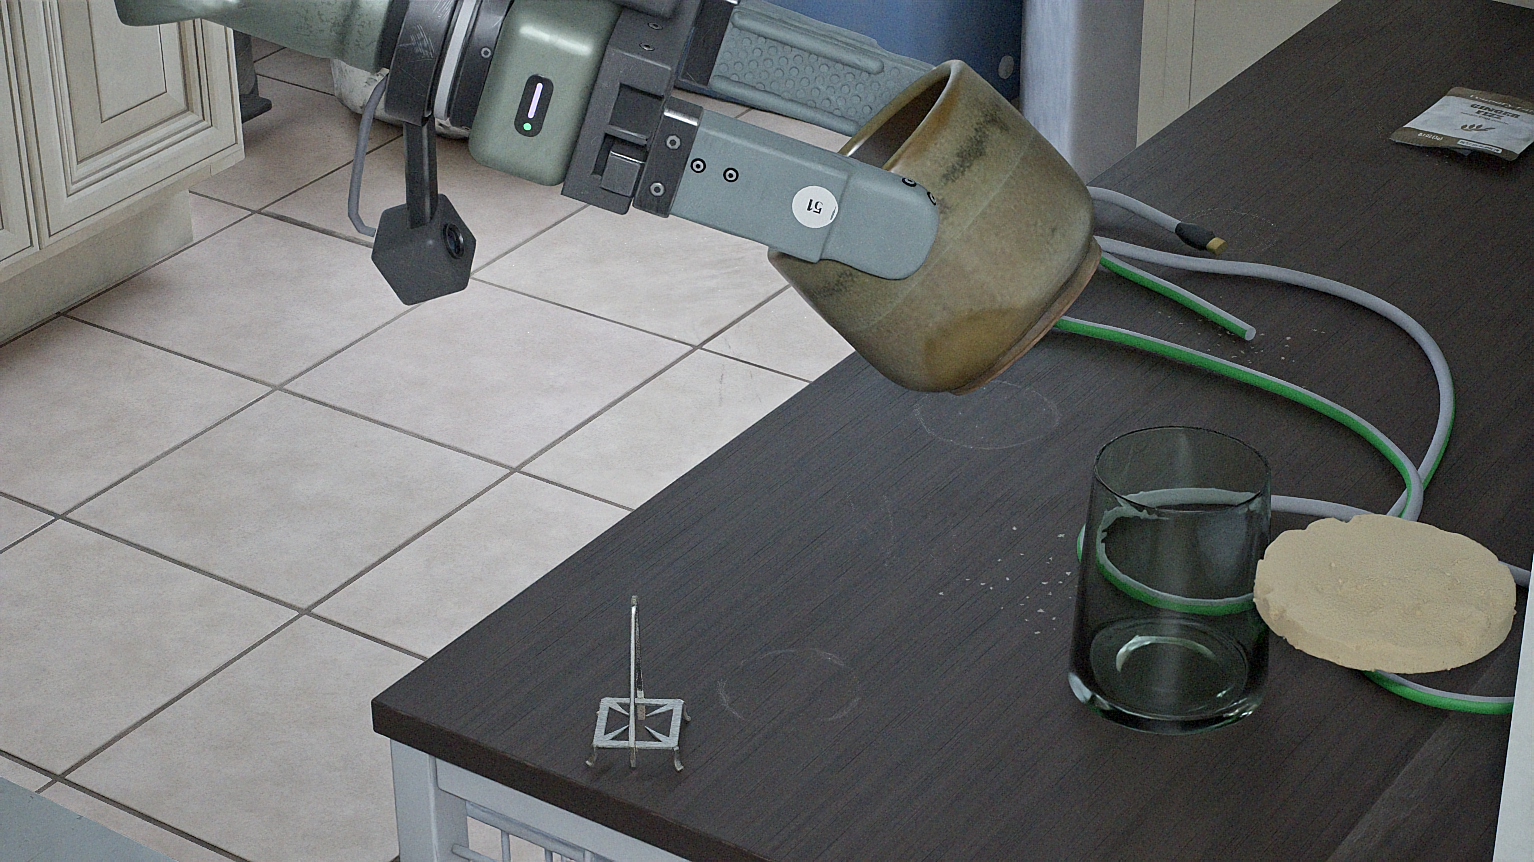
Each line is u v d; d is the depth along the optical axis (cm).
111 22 310.0
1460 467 128.5
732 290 331.4
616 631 118.1
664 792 108.9
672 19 89.7
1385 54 168.0
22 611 276.4
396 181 356.8
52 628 273.9
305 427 305.7
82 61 308.5
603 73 86.8
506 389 312.3
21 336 323.9
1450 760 110.2
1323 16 172.9
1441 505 125.8
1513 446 130.0
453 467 298.5
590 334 322.7
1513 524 124.4
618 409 308.4
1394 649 97.9
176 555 284.6
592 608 119.5
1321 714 112.8
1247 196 152.1
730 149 86.4
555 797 110.4
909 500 126.5
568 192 88.5
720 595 120.2
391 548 285.4
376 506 292.1
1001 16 367.2
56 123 307.2
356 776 253.9
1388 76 165.3
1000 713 113.0
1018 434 131.3
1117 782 109.2
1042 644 117.0
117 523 289.8
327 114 374.1
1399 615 99.2
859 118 96.3
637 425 305.5
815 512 125.7
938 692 114.2
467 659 116.4
